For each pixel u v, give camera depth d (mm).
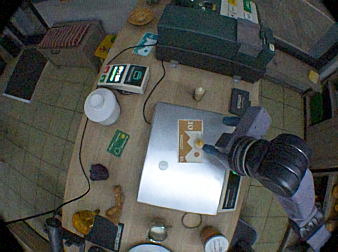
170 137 494
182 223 522
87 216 426
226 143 281
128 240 506
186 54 581
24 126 1528
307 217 255
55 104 1590
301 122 1570
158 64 660
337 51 868
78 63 1521
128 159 575
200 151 480
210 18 482
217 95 632
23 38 1640
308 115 1486
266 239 1281
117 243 499
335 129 1000
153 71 652
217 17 485
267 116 307
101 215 525
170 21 475
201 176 470
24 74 1691
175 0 545
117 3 1119
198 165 477
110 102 525
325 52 1033
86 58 1386
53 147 1483
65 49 1238
